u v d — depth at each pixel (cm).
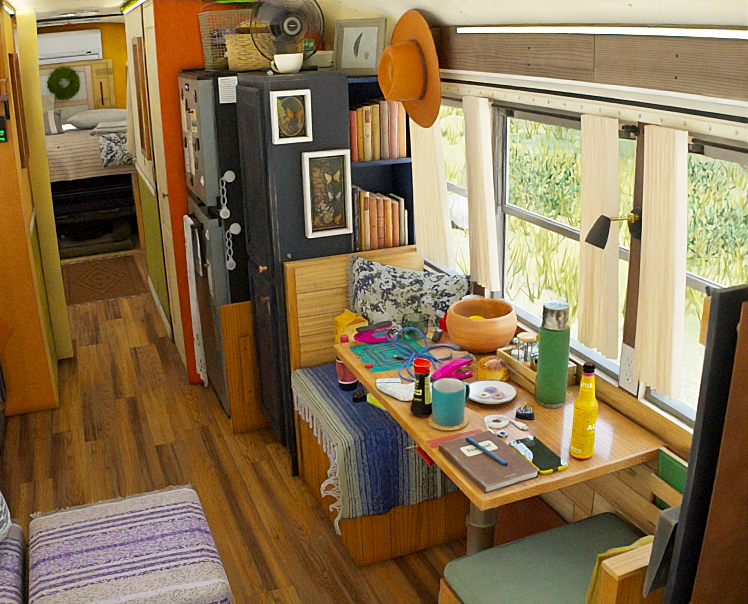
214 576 180.4
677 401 182.2
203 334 377.4
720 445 94.9
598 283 191.1
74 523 198.5
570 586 171.6
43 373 361.4
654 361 175.5
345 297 288.8
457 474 170.9
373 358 232.6
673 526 100.9
